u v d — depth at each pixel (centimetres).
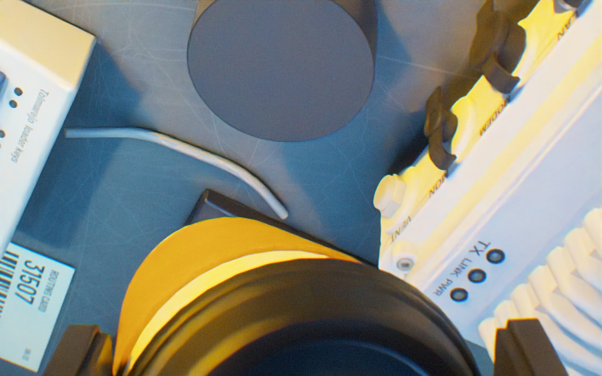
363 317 16.3
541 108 42.6
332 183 53.9
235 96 47.8
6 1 49.9
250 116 48.3
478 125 45.2
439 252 46.3
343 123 47.6
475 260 45.8
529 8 46.5
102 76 52.5
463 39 47.9
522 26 44.0
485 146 44.4
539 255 45.2
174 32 50.3
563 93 41.4
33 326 64.2
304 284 16.9
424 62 48.9
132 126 54.0
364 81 46.2
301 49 45.8
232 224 23.3
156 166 55.2
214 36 46.2
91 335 17.9
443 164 45.2
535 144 42.2
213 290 17.1
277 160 53.6
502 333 17.5
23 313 63.7
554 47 41.4
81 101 53.6
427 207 46.9
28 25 49.5
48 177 57.0
